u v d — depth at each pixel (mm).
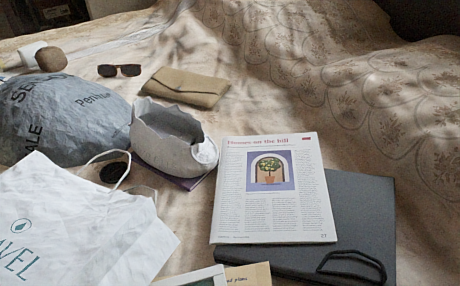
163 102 1034
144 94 1067
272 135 849
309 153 792
